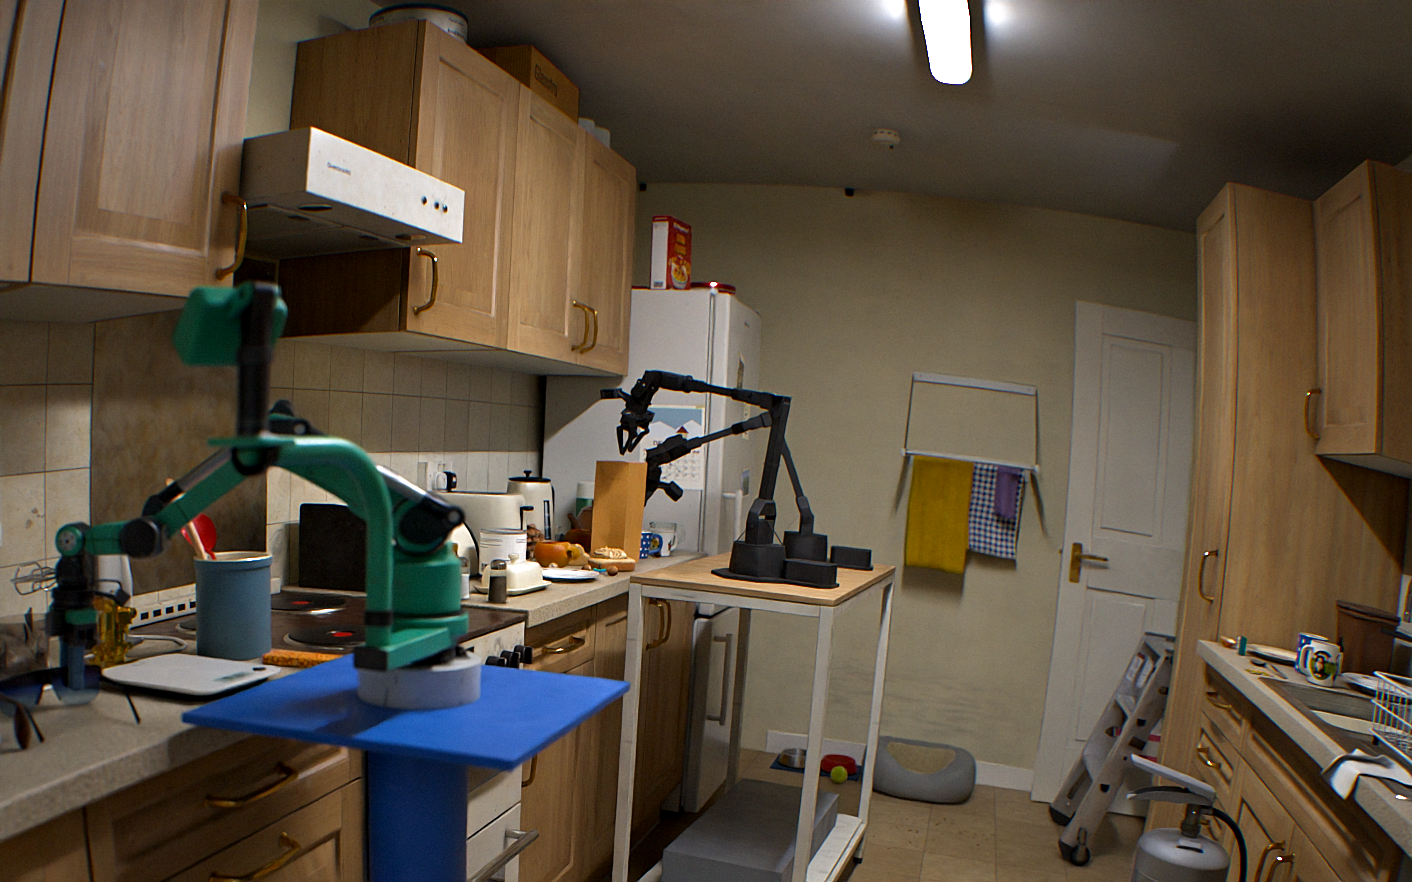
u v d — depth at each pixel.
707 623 3.528
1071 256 3.608
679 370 3.327
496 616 2.086
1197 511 2.728
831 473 4.234
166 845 1.273
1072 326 3.696
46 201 1.149
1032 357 3.797
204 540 1.657
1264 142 2.160
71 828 1.108
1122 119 2.366
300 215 1.634
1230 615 2.464
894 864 3.446
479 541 2.666
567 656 2.478
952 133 2.888
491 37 2.444
